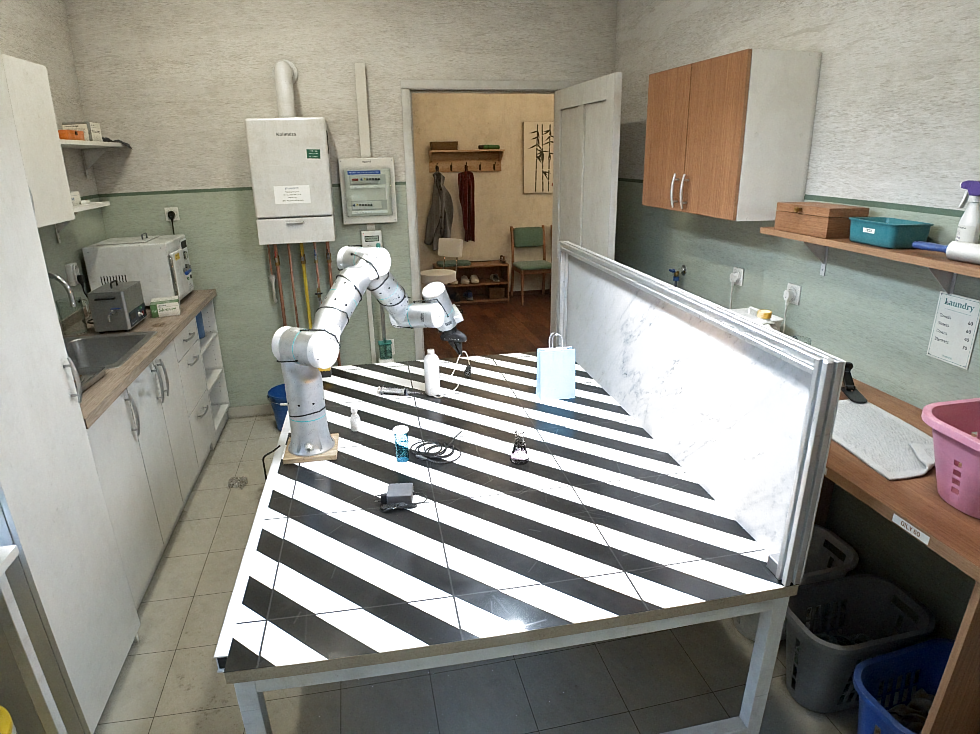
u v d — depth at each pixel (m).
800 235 2.097
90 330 2.931
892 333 2.002
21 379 1.552
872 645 1.691
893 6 1.852
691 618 1.393
